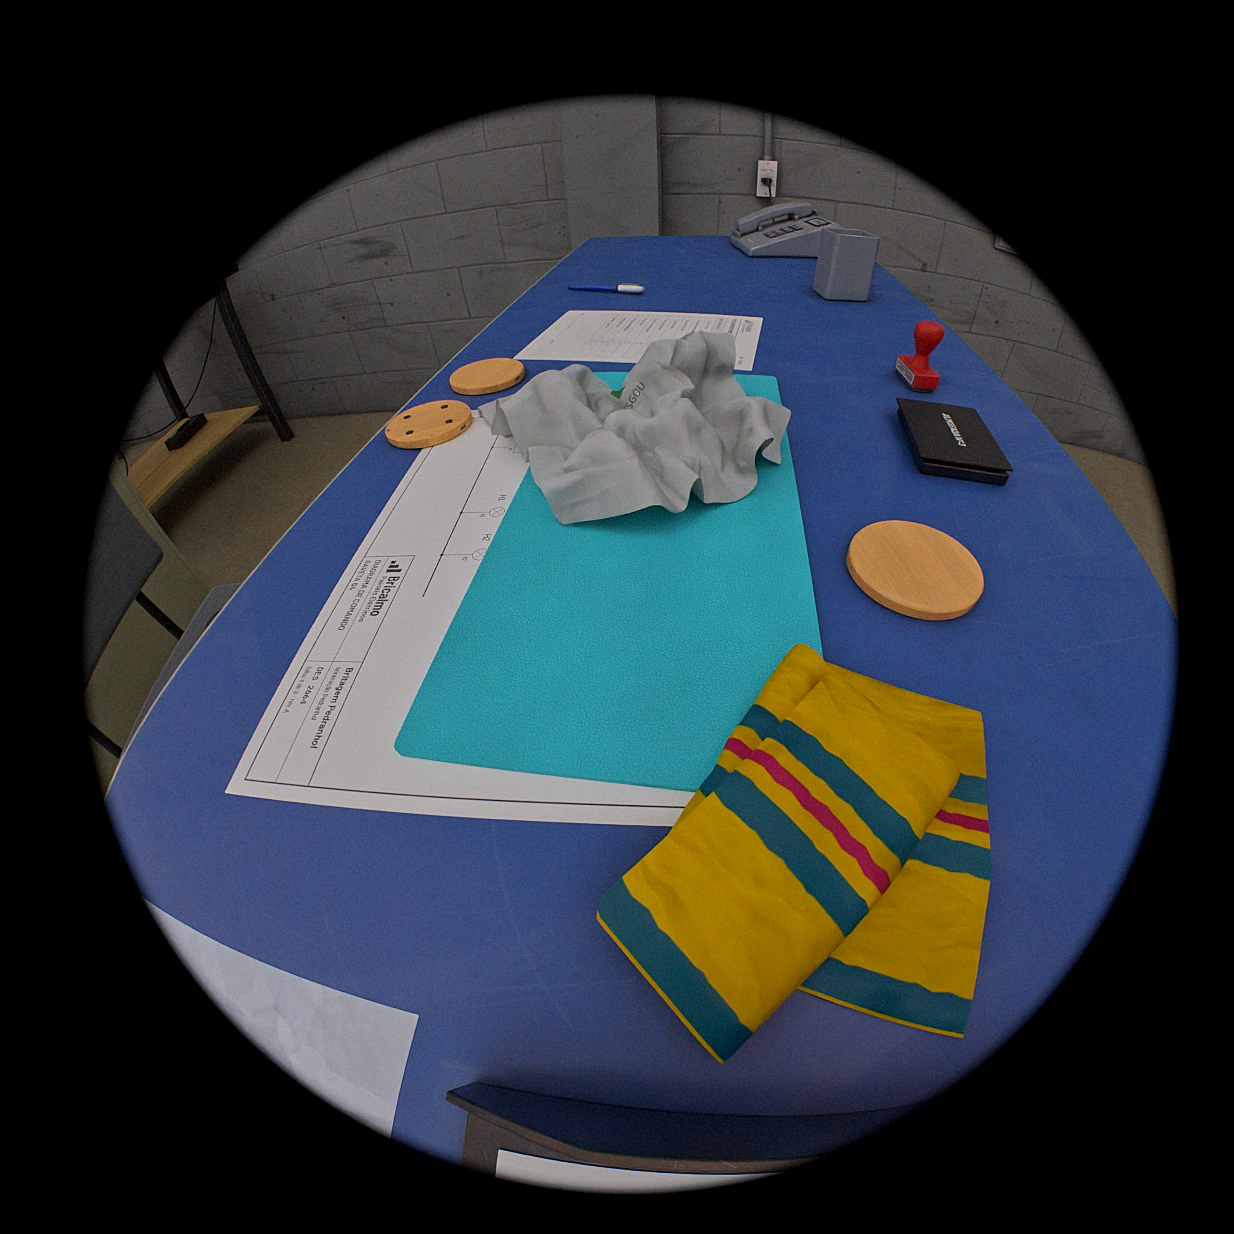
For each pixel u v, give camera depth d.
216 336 1.940
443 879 0.199
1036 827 0.197
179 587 0.946
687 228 1.518
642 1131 0.114
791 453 0.402
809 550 0.322
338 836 0.212
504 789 0.225
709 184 1.398
